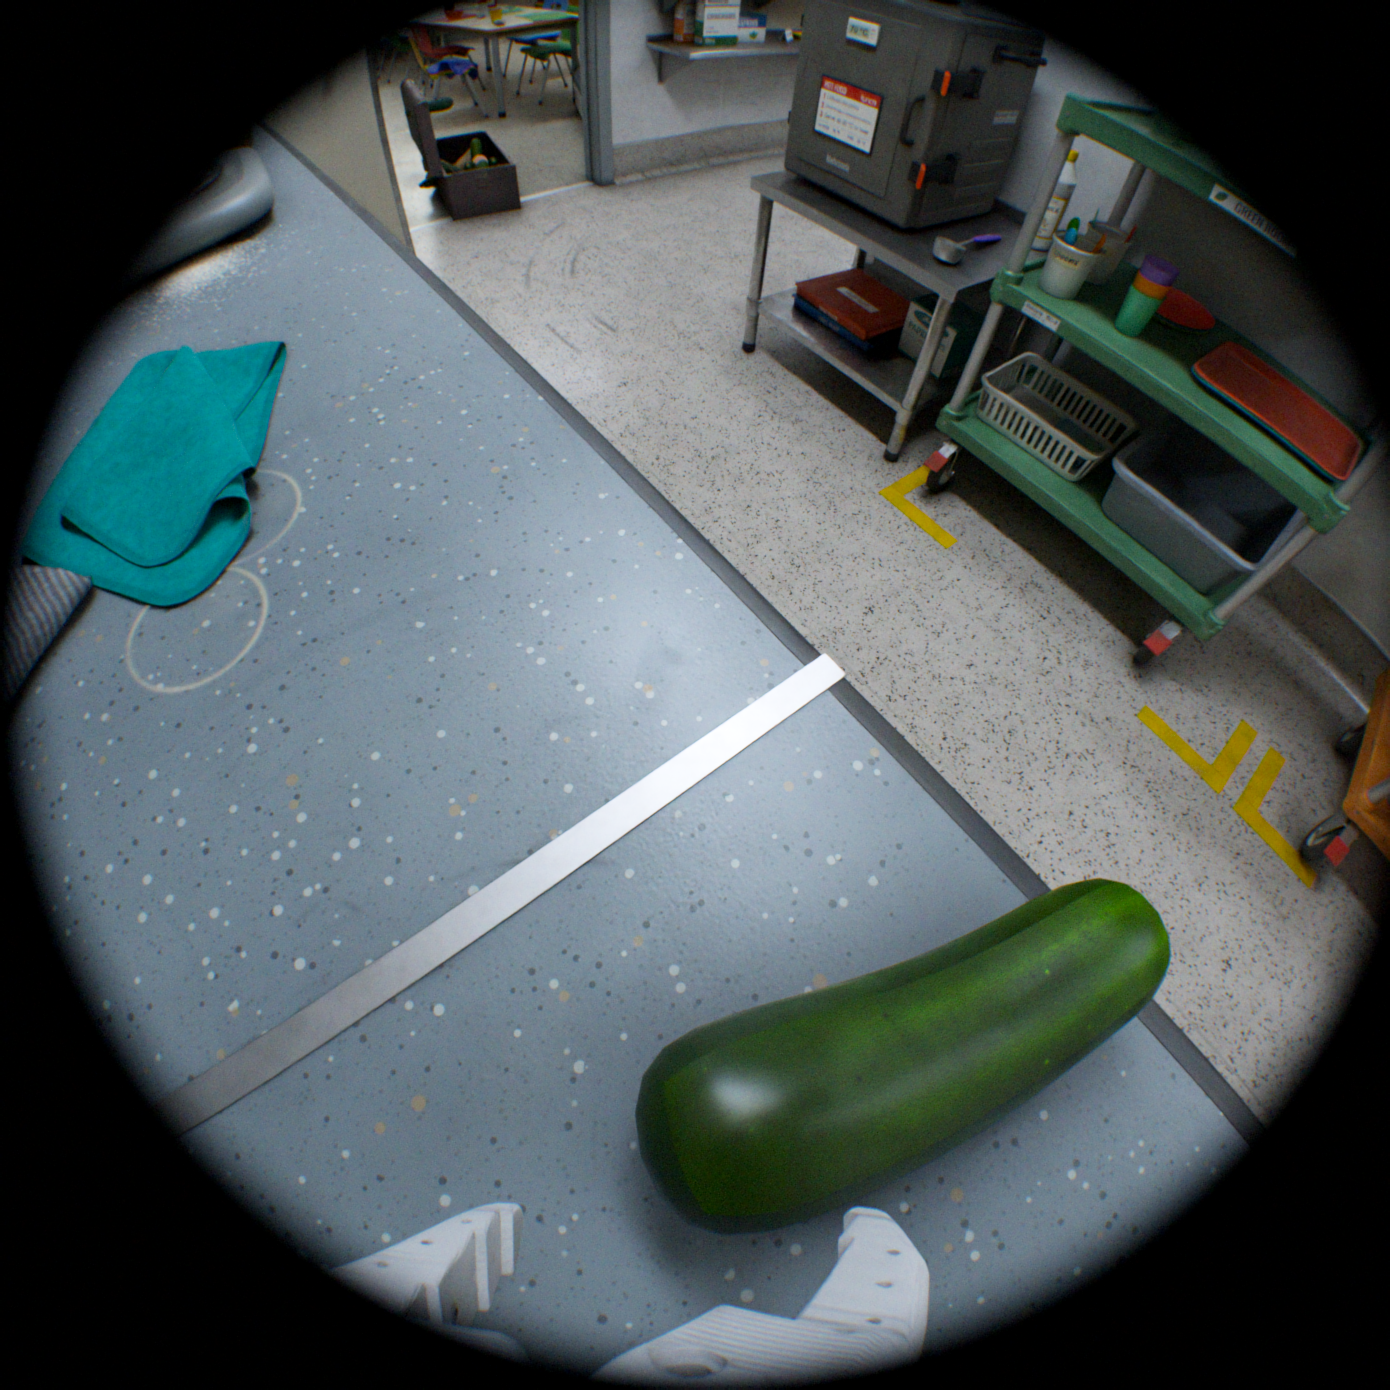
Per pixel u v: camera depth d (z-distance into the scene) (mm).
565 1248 138
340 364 311
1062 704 1315
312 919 174
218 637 220
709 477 1596
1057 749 1257
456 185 2199
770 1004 145
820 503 1576
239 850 182
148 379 287
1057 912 156
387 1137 147
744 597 247
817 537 1514
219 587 232
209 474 246
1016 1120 159
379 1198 139
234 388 294
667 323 1963
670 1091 118
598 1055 163
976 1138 157
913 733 1253
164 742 197
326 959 168
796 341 1960
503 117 3055
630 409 1717
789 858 195
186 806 187
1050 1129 158
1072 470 1416
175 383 272
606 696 220
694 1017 170
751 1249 141
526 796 199
